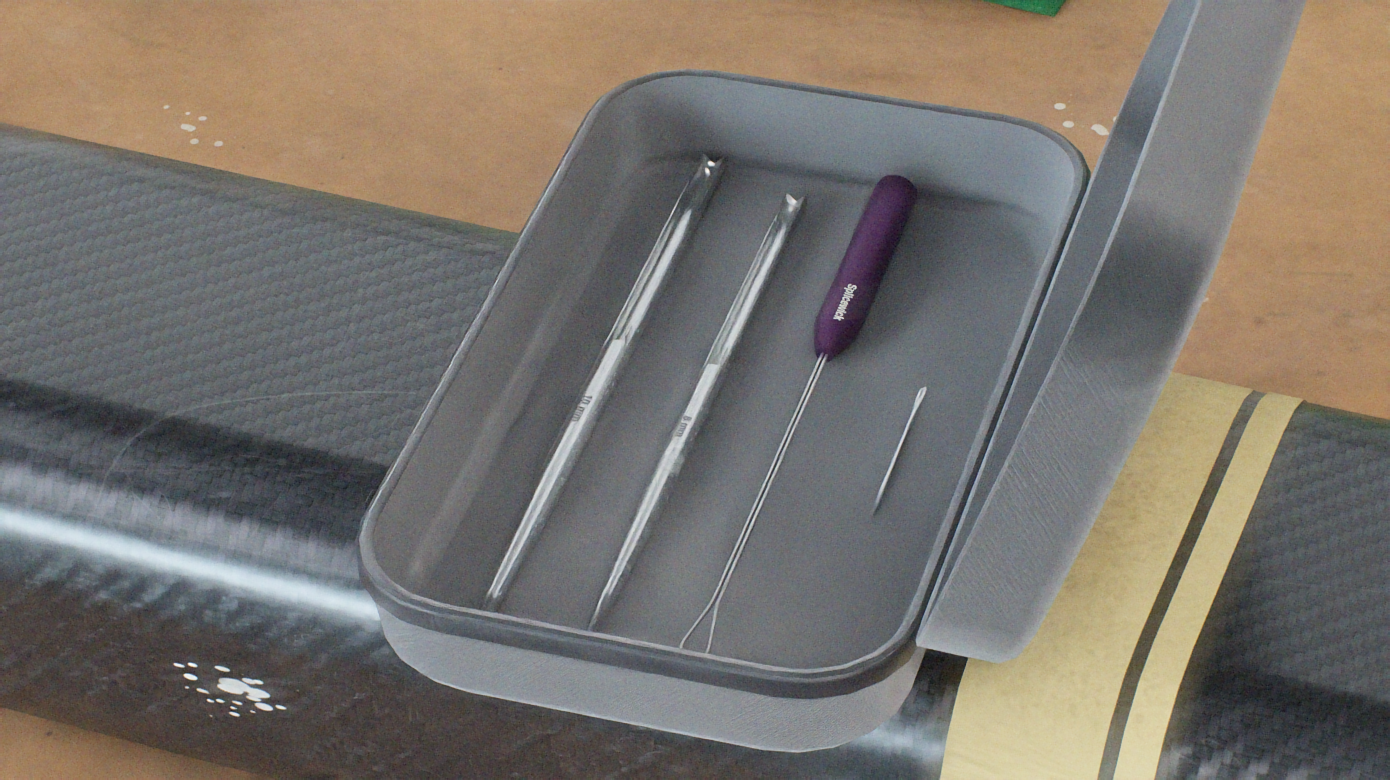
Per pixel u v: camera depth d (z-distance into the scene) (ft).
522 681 3.941
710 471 4.223
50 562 4.339
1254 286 5.258
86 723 4.509
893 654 3.837
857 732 3.897
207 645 4.315
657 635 4.029
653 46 5.730
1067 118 5.562
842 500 4.180
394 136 5.579
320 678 4.279
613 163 4.588
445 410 4.162
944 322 4.404
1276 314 5.211
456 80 5.680
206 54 5.749
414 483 4.097
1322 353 5.146
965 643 3.728
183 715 4.404
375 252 4.562
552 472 4.183
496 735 4.230
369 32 5.780
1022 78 5.640
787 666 3.989
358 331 4.451
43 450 4.346
